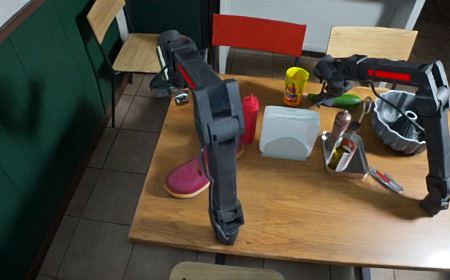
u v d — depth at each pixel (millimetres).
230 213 784
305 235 880
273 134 986
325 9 2210
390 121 1166
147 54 1924
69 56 1601
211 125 606
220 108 630
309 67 2634
